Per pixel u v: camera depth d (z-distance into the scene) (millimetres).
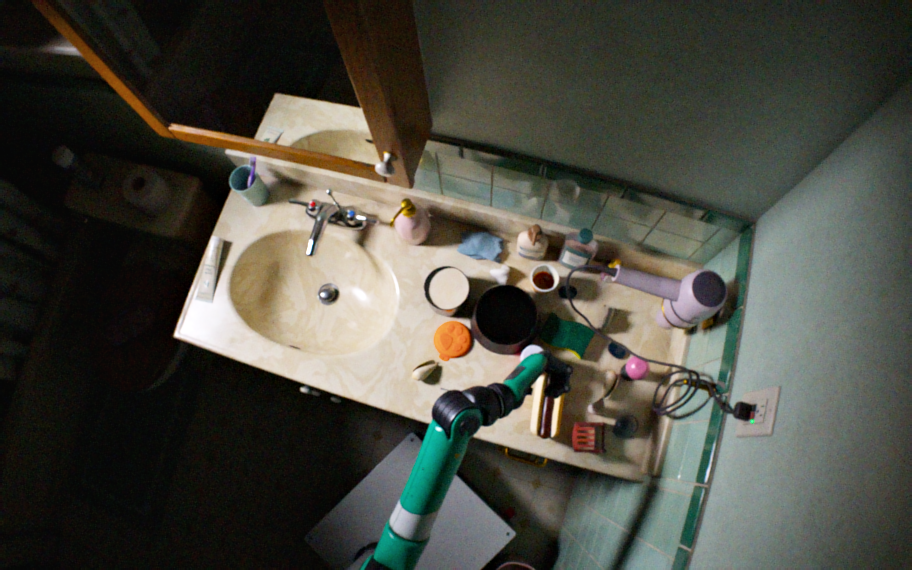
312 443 2036
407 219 1203
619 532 1166
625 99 720
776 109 619
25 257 1721
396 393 1222
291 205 1368
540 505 1903
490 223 1258
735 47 553
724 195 858
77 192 1560
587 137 843
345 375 1243
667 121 732
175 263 1845
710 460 800
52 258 1879
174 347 1746
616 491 1311
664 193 920
